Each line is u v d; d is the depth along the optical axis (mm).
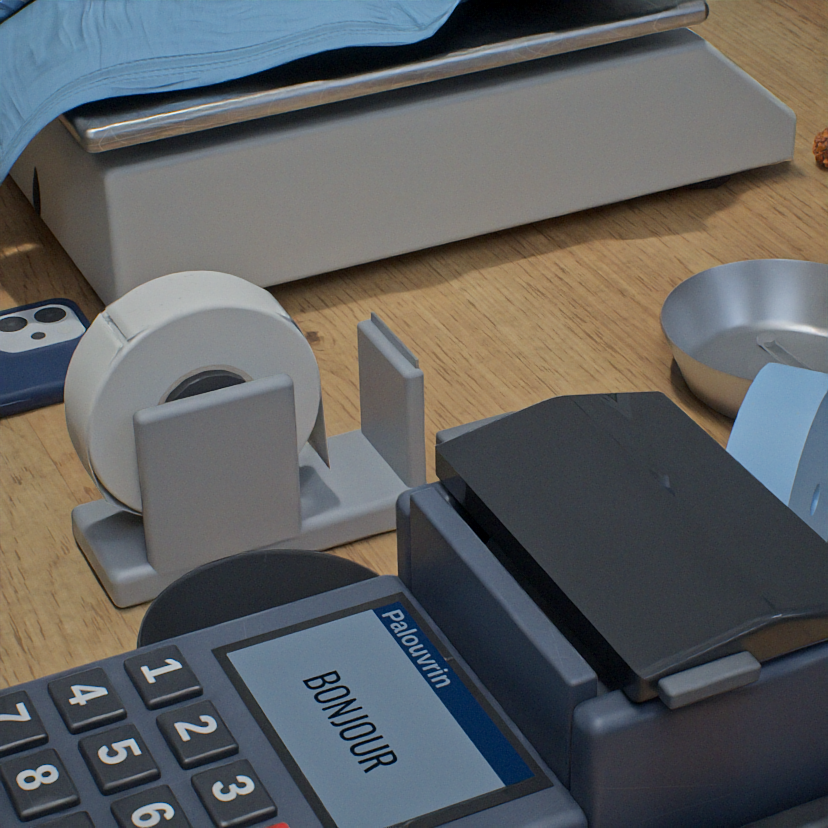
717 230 1047
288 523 819
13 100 944
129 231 941
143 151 938
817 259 1020
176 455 781
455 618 414
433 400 924
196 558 808
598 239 1041
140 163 930
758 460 744
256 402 785
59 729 399
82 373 781
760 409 753
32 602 812
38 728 396
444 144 989
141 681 407
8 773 386
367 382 854
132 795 381
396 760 389
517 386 932
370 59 954
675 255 1027
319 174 968
